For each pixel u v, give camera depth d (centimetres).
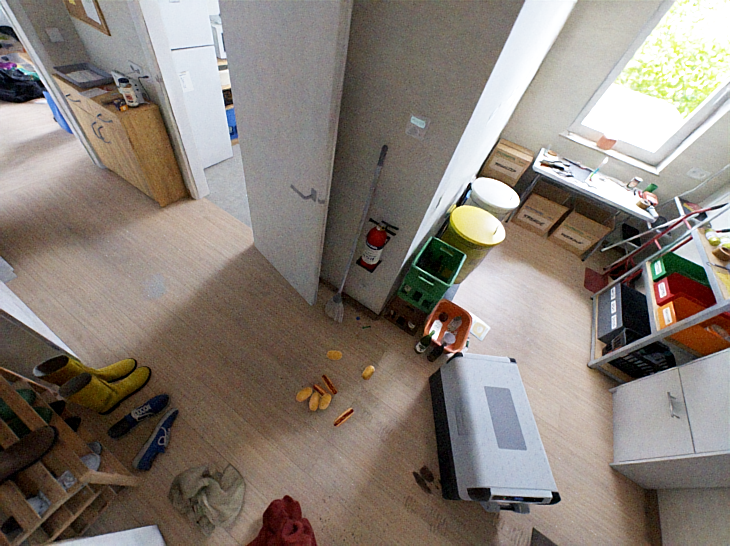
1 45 388.7
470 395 153.3
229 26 129.7
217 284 220.4
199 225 254.8
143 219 247.4
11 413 123.8
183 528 134.6
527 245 325.8
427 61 104.2
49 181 255.2
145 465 141.9
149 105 210.3
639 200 274.2
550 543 155.6
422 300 191.2
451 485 151.3
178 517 136.6
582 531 162.7
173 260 226.8
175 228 247.6
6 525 103.0
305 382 186.4
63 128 304.1
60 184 255.3
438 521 153.7
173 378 173.8
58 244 217.1
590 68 273.9
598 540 161.4
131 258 221.0
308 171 139.5
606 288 276.7
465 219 206.6
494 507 133.1
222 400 171.2
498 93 135.5
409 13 98.6
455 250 194.1
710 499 153.4
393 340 217.7
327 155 125.7
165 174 246.0
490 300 261.9
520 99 302.9
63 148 286.0
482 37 92.0
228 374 180.9
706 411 155.2
